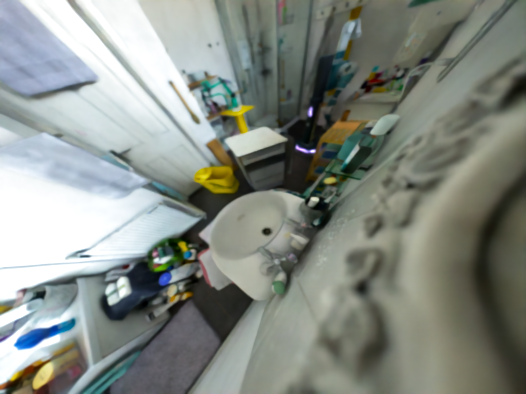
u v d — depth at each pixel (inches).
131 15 29.65
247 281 17.82
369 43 62.07
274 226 27.46
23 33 22.49
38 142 19.08
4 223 22.03
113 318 31.13
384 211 4.18
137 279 37.10
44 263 28.81
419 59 51.13
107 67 32.36
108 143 39.72
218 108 73.30
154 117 44.64
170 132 50.50
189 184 71.33
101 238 34.74
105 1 26.65
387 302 2.04
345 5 56.49
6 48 22.30
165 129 48.97
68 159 21.90
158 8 47.55
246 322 25.09
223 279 26.75
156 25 49.29
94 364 23.38
